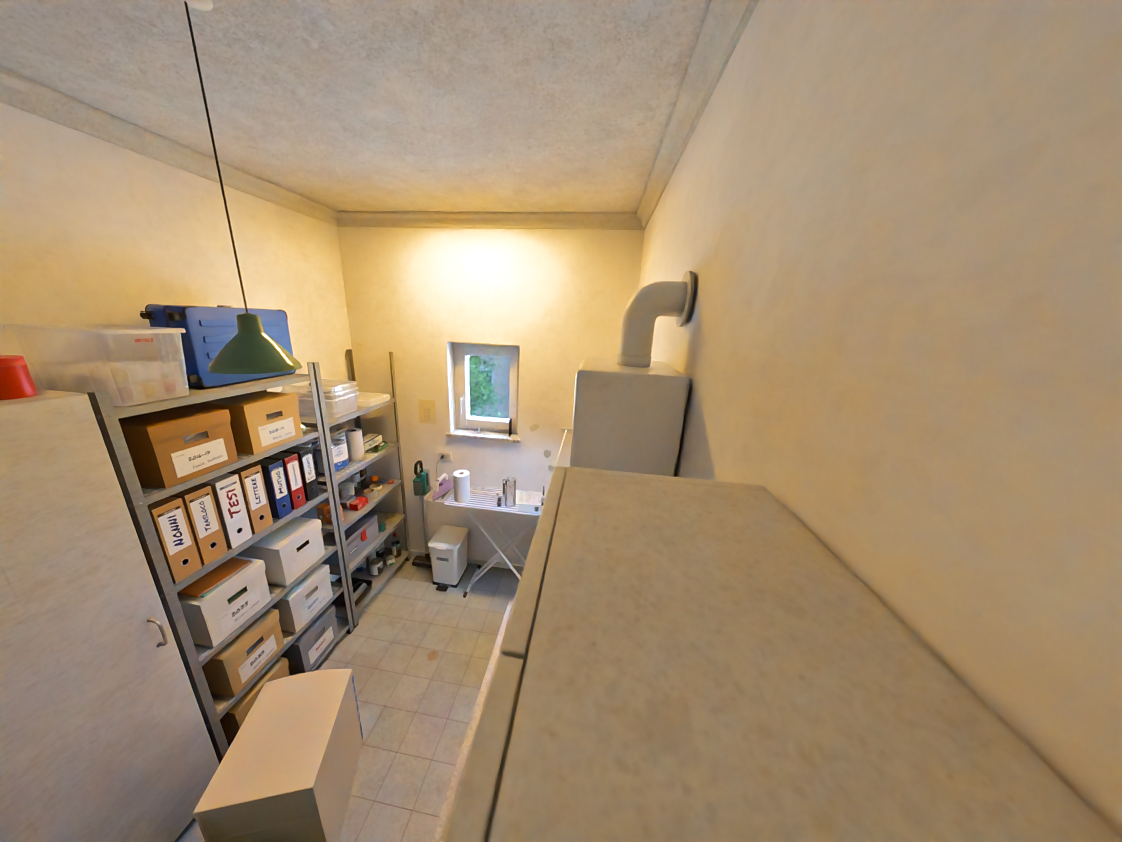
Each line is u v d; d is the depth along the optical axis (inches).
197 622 60.44
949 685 8.42
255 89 44.89
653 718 7.43
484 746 6.88
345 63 39.49
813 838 5.76
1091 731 6.58
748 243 24.36
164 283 62.59
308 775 52.30
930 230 10.76
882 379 12.09
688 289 36.93
